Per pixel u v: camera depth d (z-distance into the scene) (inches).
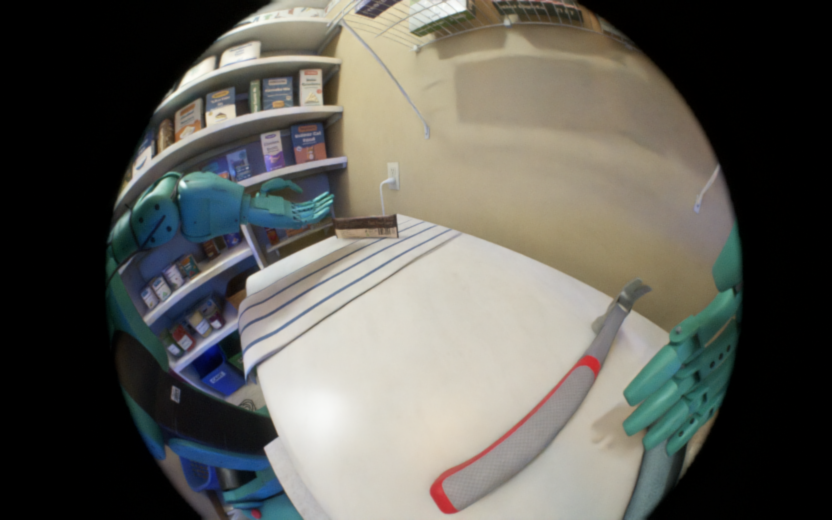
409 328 8.68
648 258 8.26
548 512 2.06
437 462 4.13
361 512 2.61
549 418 3.38
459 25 6.33
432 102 14.76
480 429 4.95
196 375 18.49
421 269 12.78
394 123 19.54
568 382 4.06
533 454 2.86
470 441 4.65
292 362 6.67
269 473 6.95
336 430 4.74
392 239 16.69
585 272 13.75
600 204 10.12
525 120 10.67
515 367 6.83
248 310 8.53
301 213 10.73
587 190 10.42
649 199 6.43
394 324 8.86
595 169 9.01
